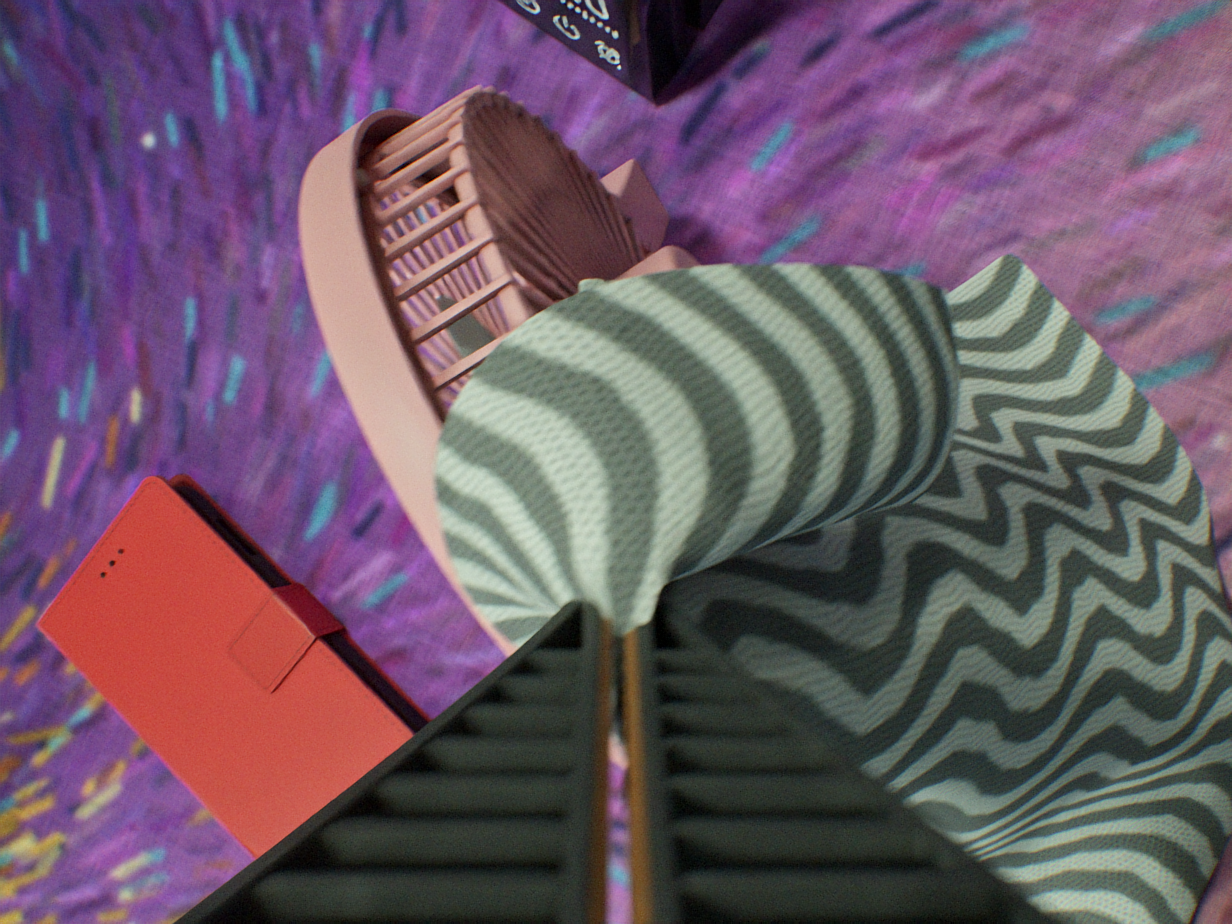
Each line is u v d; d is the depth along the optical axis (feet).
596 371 0.566
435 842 0.319
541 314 0.590
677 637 0.496
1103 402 1.345
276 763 1.594
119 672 1.656
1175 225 1.349
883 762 0.768
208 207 1.675
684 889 0.291
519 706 0.407
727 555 0.548
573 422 0.554
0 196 1.767
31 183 1.752
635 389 0.561
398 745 1.546
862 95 1.437
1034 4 1.385
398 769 0.359
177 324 1.691
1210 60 1.337
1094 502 1.154
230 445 1.672
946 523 0.891
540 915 0.292
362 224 0.946
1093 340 1.369
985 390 1.308
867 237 1.438
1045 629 0.941
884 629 0.744
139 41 1.701
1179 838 1.240
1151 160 1.354
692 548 0.524
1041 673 0.931
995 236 1.400
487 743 0.376
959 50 1.407
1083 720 0.998
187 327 1.687
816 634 0.680
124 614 1.653
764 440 0.566
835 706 0.687
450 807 0.348
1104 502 1.174
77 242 1.733
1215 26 1.335
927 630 0.790
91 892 1.744
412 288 0.896
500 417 0.584
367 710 1.557
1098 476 1.239
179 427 1.693
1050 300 1.379
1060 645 0.957
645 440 0.543
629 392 0.560
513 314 0.867
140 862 1.721
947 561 0.848
